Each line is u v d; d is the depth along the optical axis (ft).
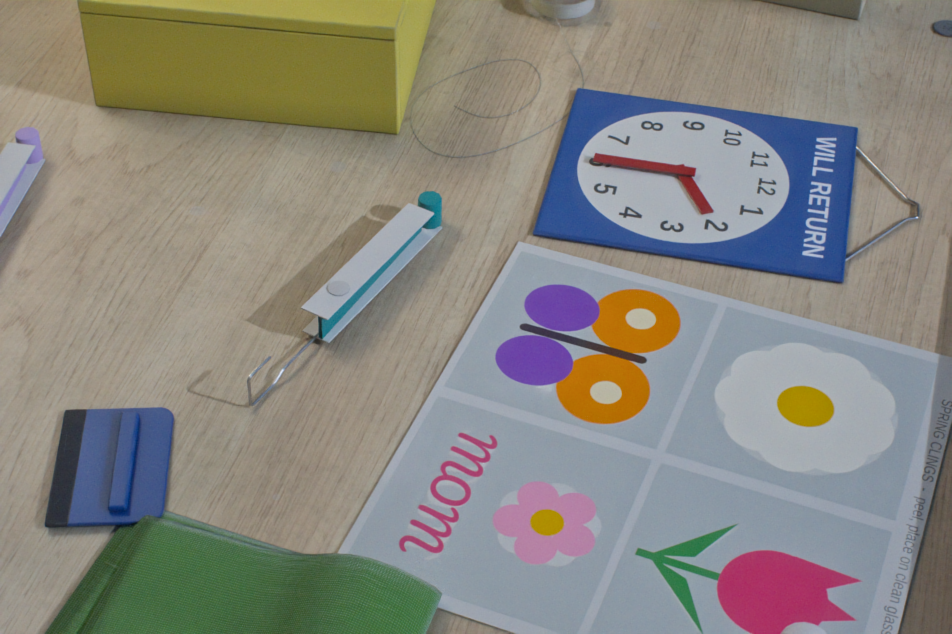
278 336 3.756
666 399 3.621
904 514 3.396
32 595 3.219
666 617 3.195
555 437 3.534
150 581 3.215
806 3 4.757
